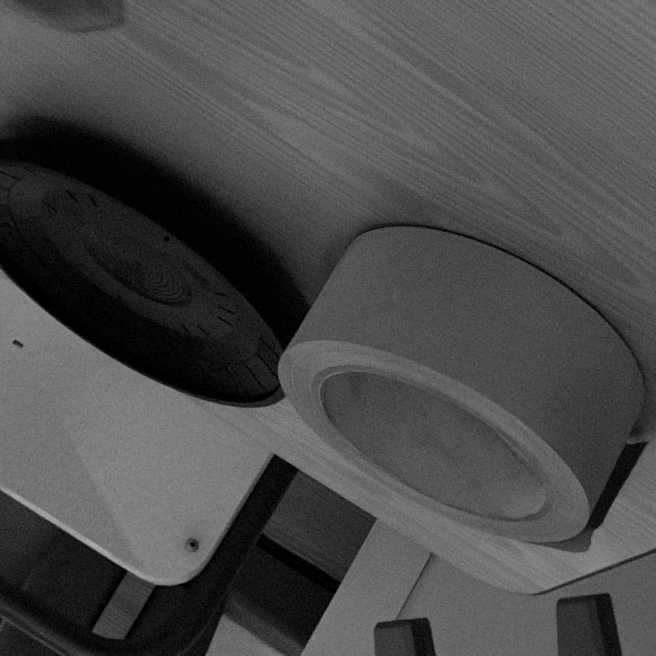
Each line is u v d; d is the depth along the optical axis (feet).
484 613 3.683
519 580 2.236
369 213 1.551
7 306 3.100
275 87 1.439
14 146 1.731
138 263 1.907
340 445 1.701
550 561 2.109
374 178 1.488
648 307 1.430
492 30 1.203
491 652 3.644
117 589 7.462
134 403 3.099
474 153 1.364
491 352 1.428
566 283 1.470
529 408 1.423
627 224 1.333
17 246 1.999
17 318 3.100
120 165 1.748
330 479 2.279
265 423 2.218
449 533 2.217
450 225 1.490
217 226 1.754
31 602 2.960
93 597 7.439
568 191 1.338
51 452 3.050
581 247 1.403
